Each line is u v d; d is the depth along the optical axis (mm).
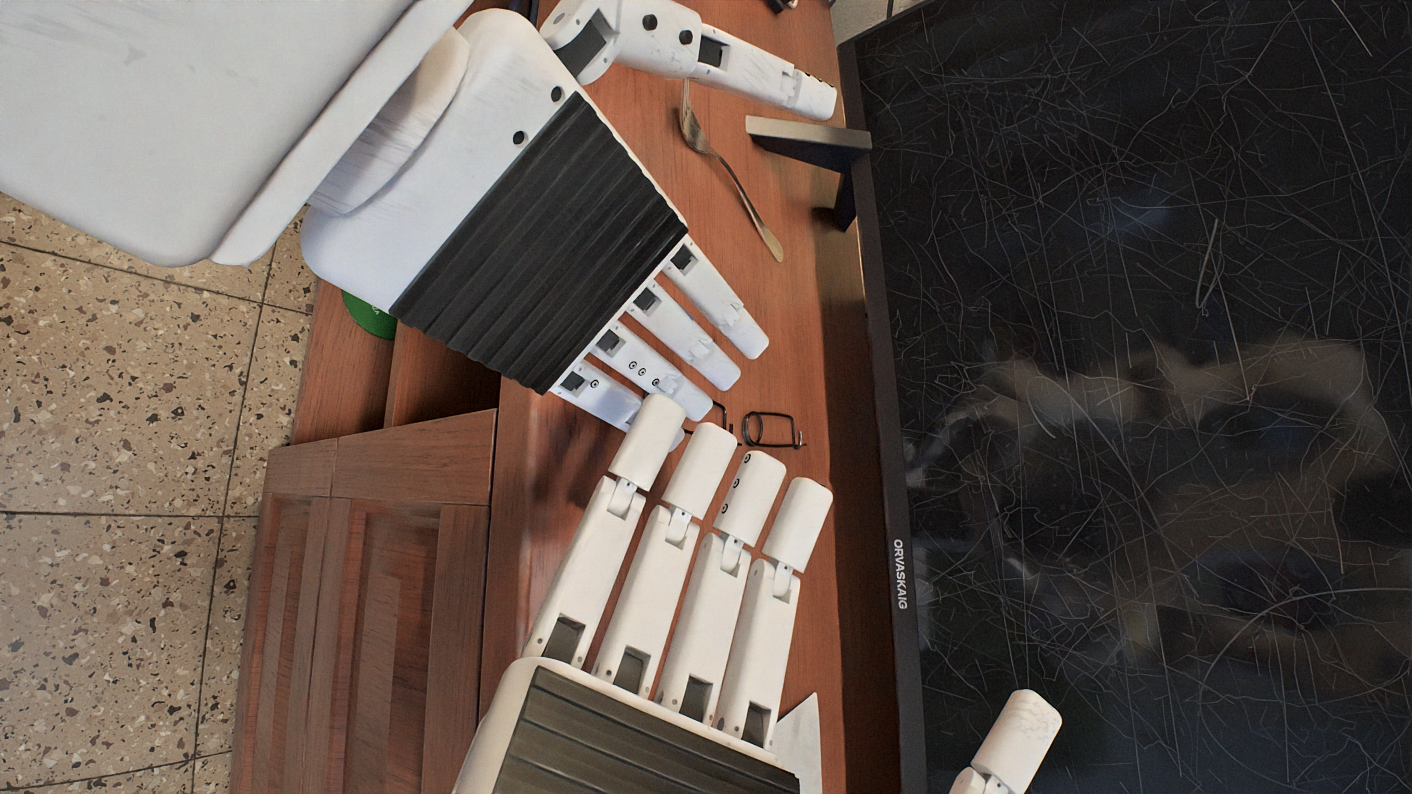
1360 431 225
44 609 406
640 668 134
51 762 384
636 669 133
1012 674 308
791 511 169
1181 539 268
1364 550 216
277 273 608
